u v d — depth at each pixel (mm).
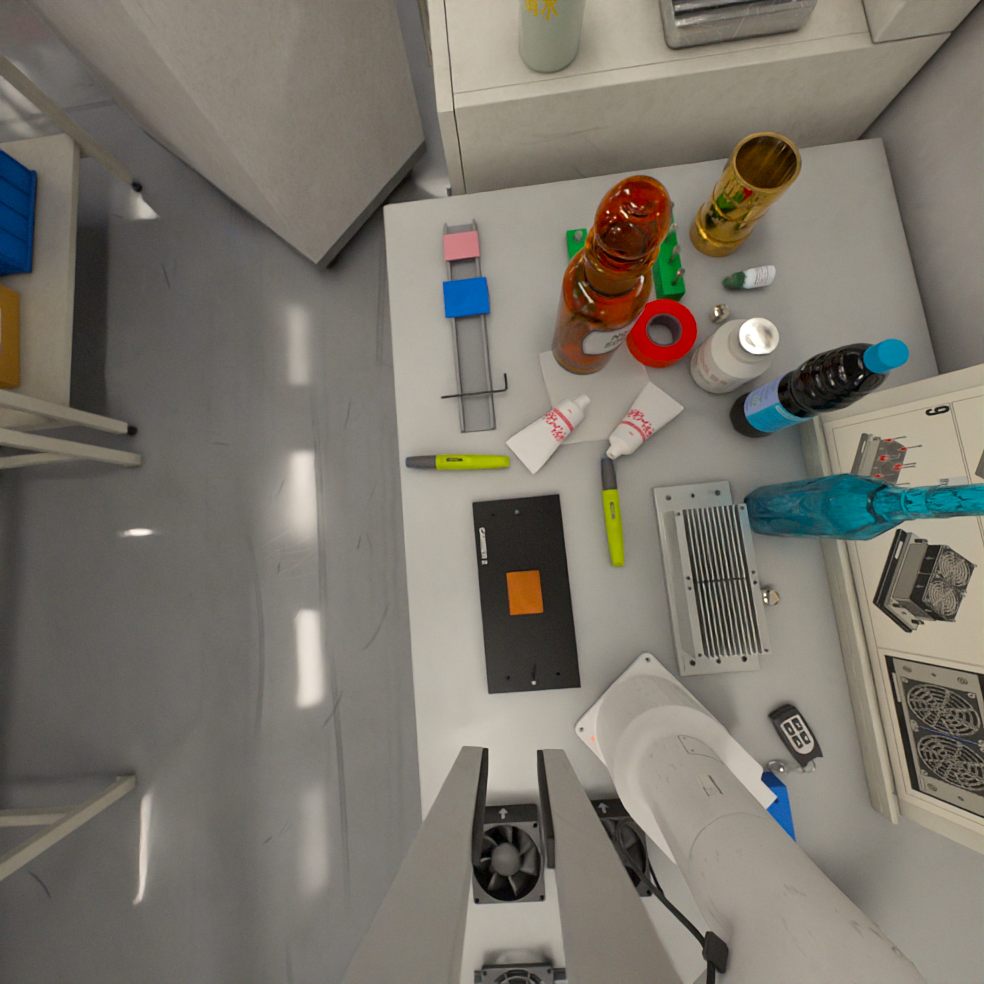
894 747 374
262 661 1233
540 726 413
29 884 1197
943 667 343
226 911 1154
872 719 375
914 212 449
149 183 1466
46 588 1305
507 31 423
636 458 440
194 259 1417
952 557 336
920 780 358
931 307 441
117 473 1338
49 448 1070
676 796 271
